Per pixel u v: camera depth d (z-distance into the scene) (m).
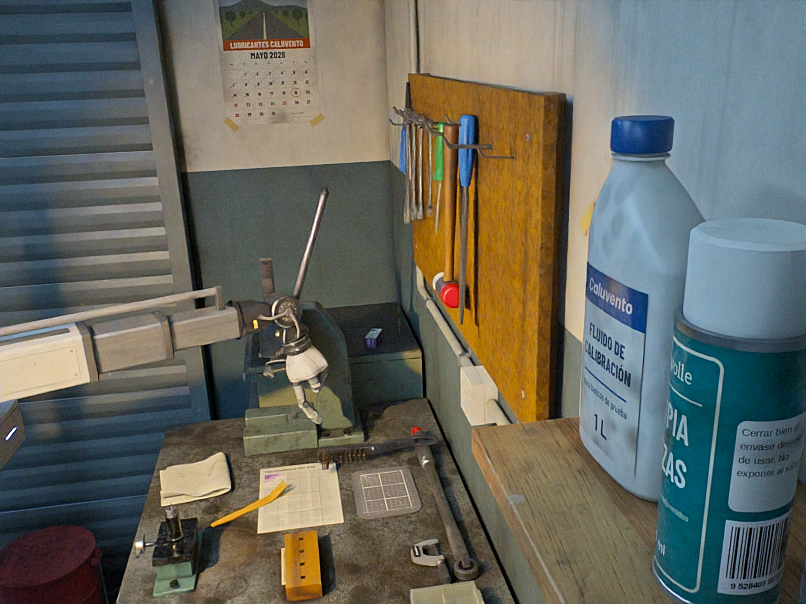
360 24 2.218
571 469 0.531
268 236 2.379
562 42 0.861
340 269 2.453
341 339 1.727
